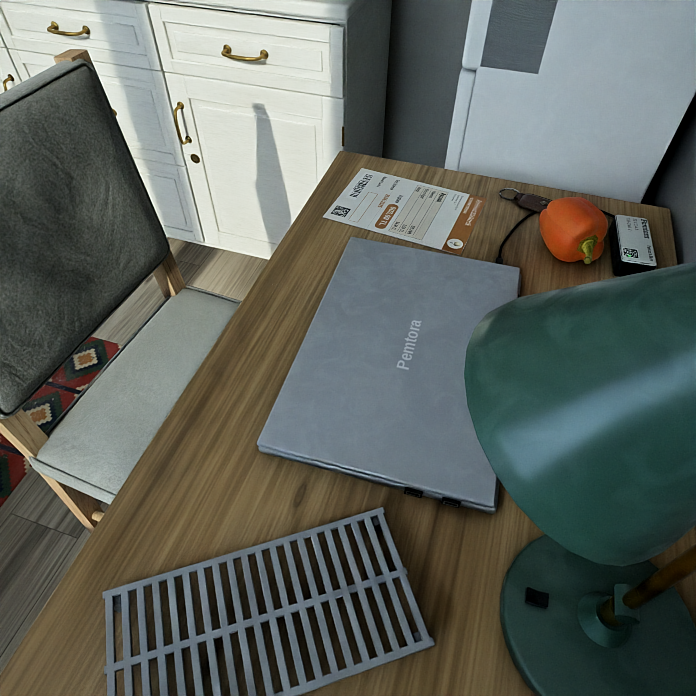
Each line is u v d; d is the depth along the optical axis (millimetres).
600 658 386
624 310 187
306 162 1409
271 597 414
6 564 1175
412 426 517
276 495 492
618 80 747
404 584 420
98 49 1353
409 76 1581
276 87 1277
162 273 1016
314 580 422
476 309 623
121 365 931
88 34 1330
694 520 197
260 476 504
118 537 465
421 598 434
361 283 651
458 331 600
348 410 529
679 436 172
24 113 676
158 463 513
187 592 415
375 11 1312
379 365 567
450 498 479
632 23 694
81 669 399
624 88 752
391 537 445
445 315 616
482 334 230
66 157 741
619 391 179
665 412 172
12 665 400
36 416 1424
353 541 464
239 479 502
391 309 622
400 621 403
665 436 174
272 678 396
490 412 207
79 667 400
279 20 1161
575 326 197
